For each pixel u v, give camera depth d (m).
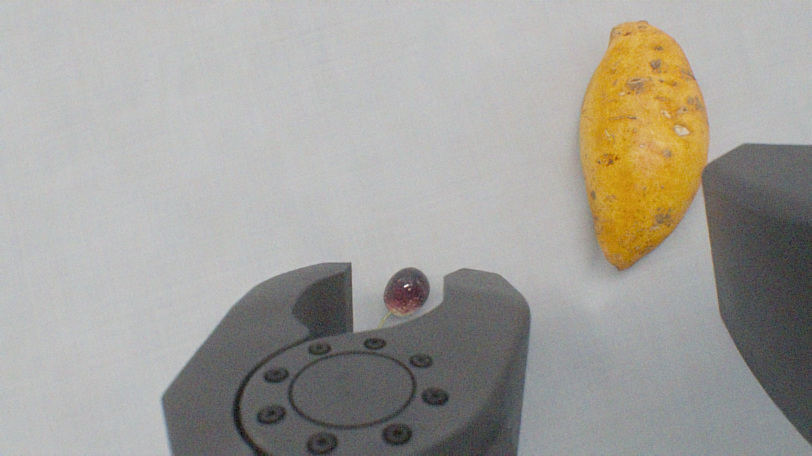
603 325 0.226
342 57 0.241
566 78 0.240
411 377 0.093
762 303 0.113
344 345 0.105
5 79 0.238
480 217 0.232
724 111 0.239
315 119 0.237
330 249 0.229
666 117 0.189
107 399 0.221
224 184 0.233
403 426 0.079
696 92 0.193
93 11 0.243
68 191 0.232
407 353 0.102
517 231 0.231
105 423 0.219
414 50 0.241
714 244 0.132
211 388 0.089
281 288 0.137
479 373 0.095
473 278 0.160
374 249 0.230
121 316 0.225
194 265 0.228
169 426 0.079
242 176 0.233
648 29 0.206
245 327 0.113
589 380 0.223
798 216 0.089
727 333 0.226
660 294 0.228
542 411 0.222
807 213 0.087
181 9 0.243
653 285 0.229
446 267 0.229
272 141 0.235
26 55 0.240
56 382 0.221
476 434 0.085
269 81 0.239
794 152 0.107
